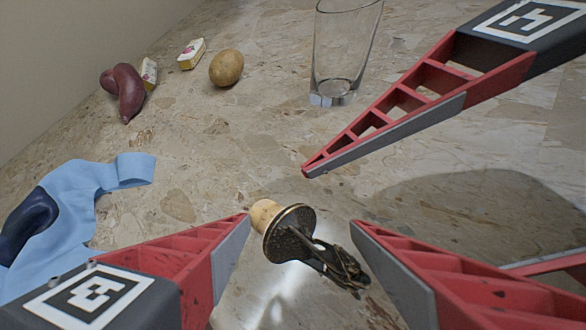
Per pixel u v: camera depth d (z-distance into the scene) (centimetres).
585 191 18.4
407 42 35.8
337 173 26.9
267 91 41.3
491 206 19.9
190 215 31.1
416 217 21.4
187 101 49.6
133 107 51.7
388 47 36.7
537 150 21.1
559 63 8.2
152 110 53.0
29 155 63.8
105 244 33.5
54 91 68.0
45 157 58.9
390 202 23.0
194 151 38.8
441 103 8.9
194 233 8.8
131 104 51.1
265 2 67.5
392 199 23.1
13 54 58.3
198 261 5.6
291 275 22.3
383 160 25.8
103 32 71.0
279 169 30.3
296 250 10.2
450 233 19.8
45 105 67.7
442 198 21.6
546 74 24.9
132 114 53.1
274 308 21.2
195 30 75.2
